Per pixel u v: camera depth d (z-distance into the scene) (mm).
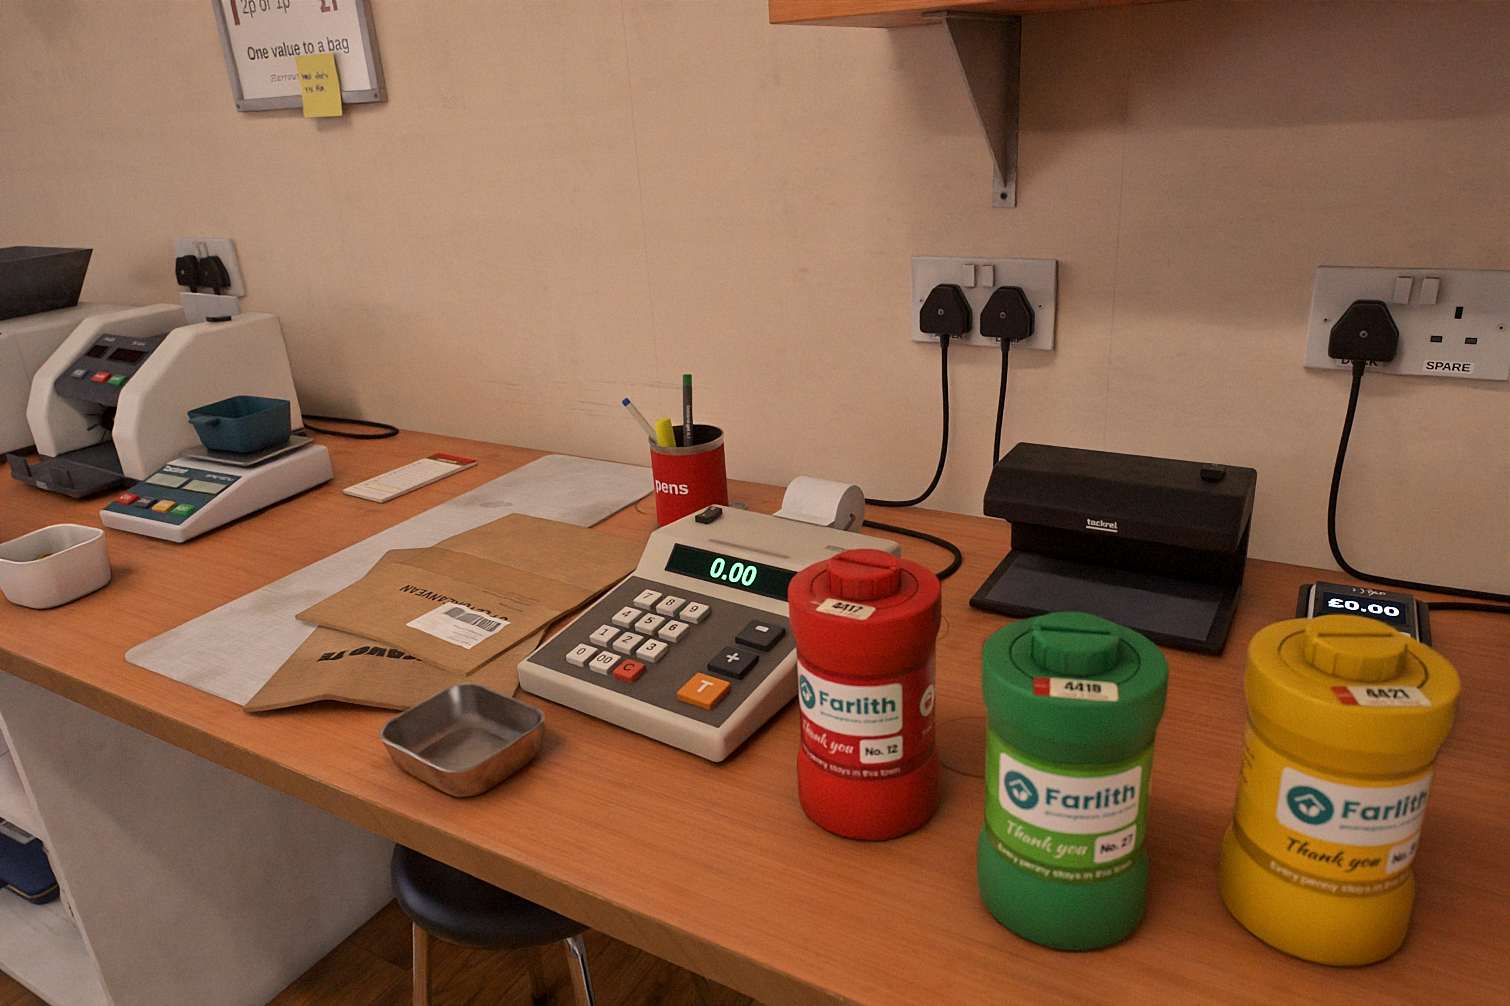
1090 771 499
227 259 1598
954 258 1011
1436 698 470
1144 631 818
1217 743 698
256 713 806
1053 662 507
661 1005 1485
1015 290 982
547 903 628
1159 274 929
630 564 1010
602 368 1301
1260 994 509
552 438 1389
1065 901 527
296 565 1069
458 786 678
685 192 1150
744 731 716
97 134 1672
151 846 1341
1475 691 736
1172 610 846
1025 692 495
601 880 611
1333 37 804
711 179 1127
